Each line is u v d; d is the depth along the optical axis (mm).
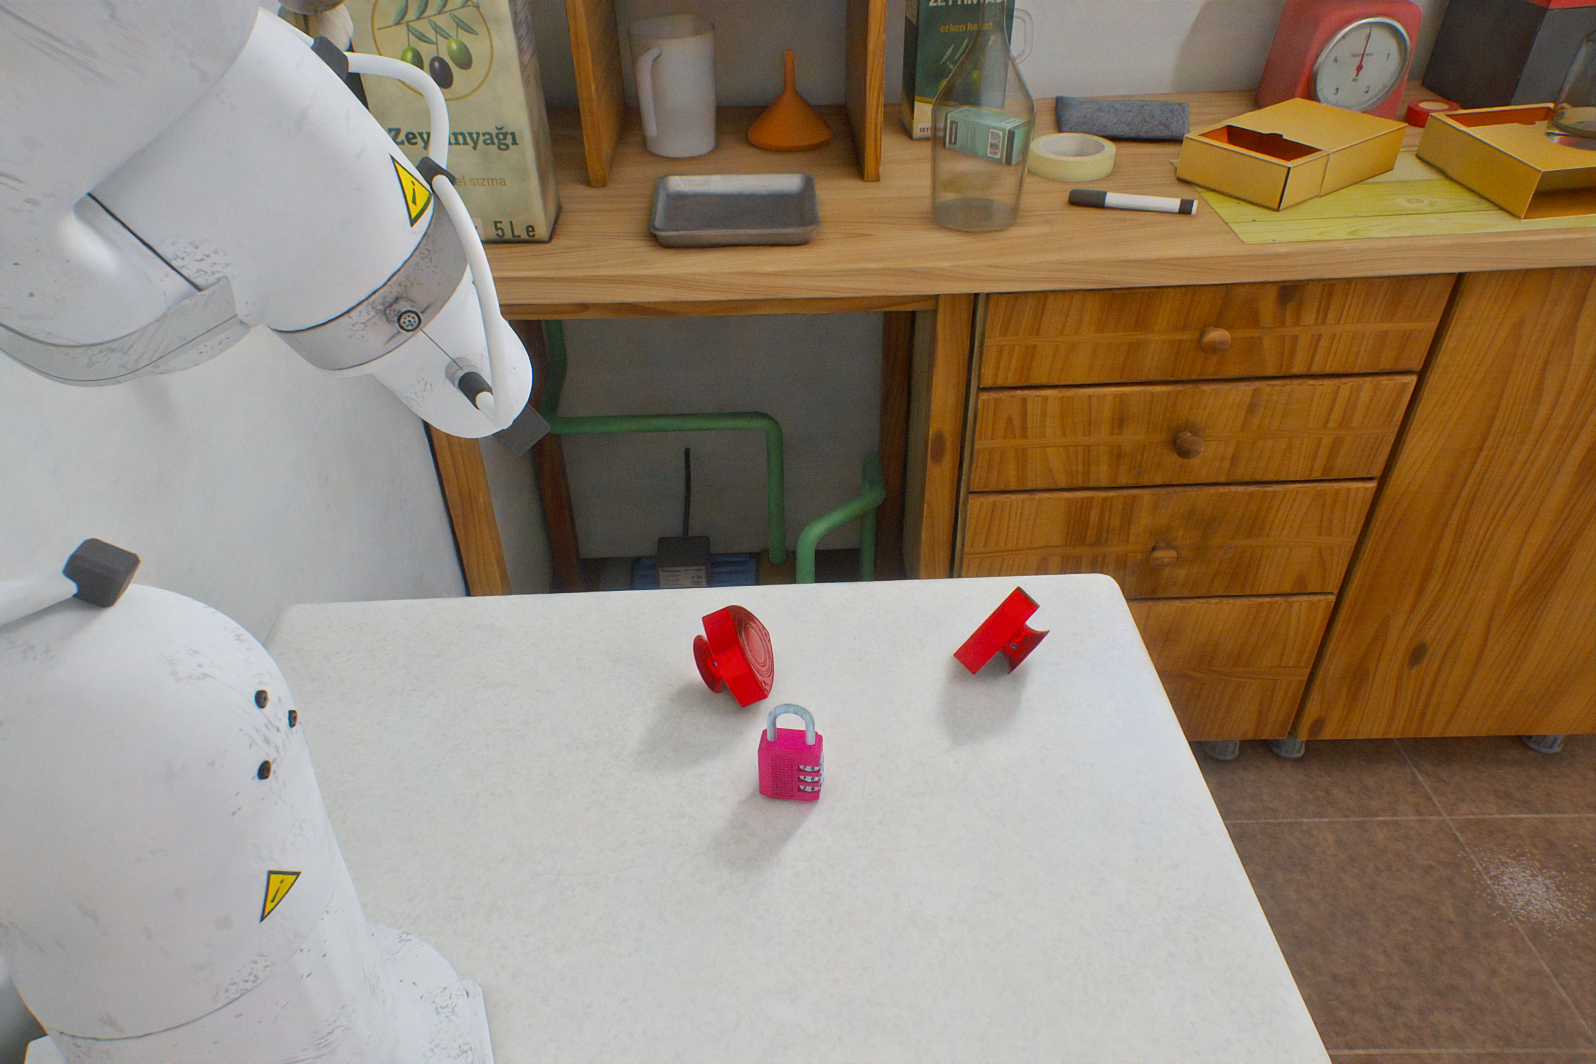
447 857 565
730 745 621
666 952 521
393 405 1182
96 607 279
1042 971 513
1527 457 1358
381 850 569
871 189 1311
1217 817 585
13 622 273
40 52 265
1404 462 1353
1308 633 1511
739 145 1437
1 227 288
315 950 336
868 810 584
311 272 380
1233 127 1320
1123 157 1385
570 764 611
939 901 541
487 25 1062
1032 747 619
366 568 1087
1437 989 1447
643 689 656
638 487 1941
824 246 1180
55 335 333
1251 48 1568
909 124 1453
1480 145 1247
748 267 1139
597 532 1994
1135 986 507
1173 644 1512
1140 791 594
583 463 1907
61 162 285
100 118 284
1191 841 569
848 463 1934
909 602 717
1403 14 1377
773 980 509
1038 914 536
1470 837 1631
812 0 1500
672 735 627
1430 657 1547
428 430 1298
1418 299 1226
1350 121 1306
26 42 262
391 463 1168
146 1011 304
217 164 349
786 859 561
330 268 381
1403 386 1290
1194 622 1490
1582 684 1590
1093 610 710
